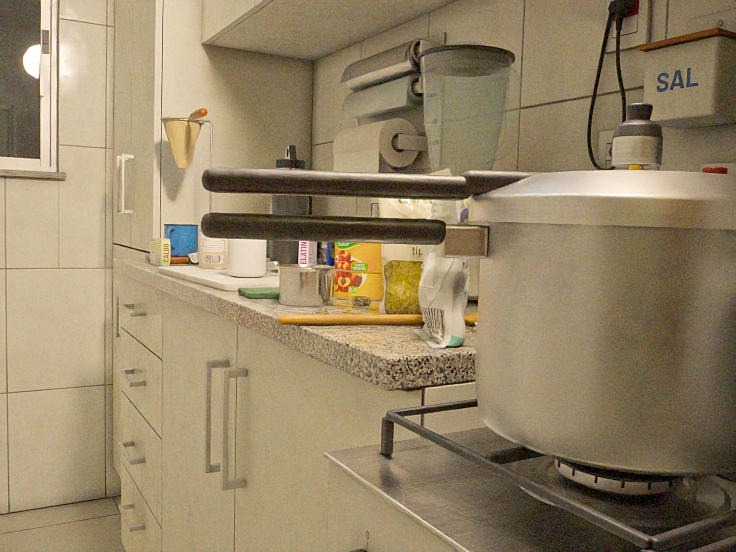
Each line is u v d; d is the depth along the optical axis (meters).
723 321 0.366
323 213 1.952
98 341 2.341
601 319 0.376
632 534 0.320
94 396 2.349
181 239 1.676
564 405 0.390
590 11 1.105
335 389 0.731
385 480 0.463
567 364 0.388
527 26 1.230
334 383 0.733
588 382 0.382
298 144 1.992
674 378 0.367
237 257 1.179
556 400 0.393
